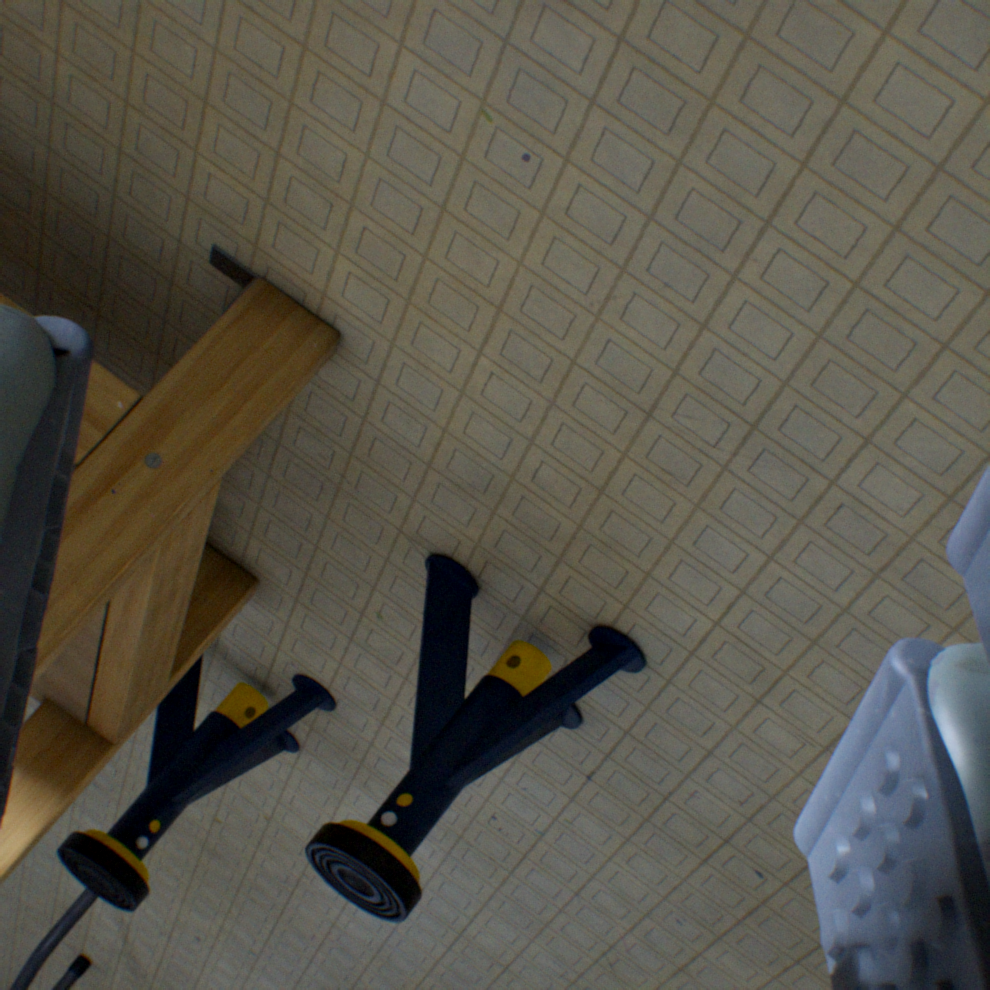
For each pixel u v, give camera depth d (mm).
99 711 2335
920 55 1373
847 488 1746
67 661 2275
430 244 1827
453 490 2105
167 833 3381
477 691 2176
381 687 2533
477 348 1901
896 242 1509
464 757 2134
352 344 2015
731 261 1623
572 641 2191
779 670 2006
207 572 2496
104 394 1935
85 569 1865
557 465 1966
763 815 2230
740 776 2197
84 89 1957
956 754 130
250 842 3191
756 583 1922
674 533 1938
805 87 1450
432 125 1708
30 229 2206
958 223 1462
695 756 2220
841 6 1381
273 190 1902
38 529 108
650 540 1969
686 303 1690
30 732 2379
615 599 2081
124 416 1933
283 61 1757
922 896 127
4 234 2245
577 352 1820
